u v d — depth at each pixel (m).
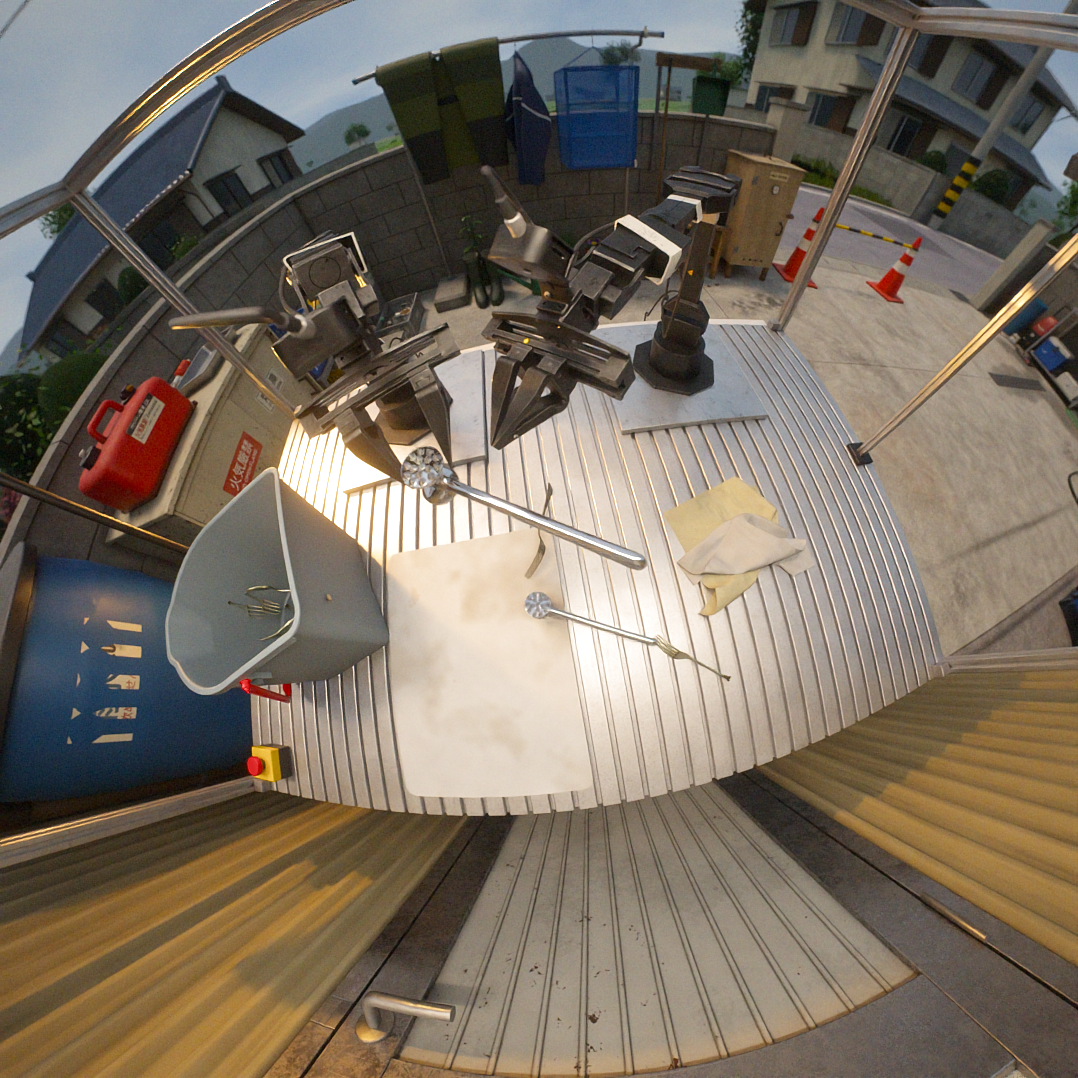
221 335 0.494
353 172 1.239
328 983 0.162
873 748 0.558
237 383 0.760
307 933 0.241
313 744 0.482
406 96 0.785
